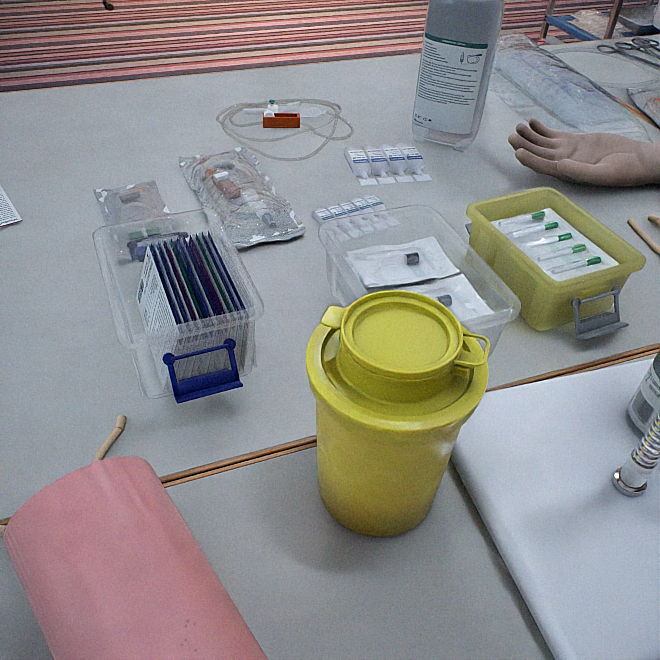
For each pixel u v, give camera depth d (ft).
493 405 1.665
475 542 1.455
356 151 2.695
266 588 1.355
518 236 2.075
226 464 1.583
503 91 3.376
